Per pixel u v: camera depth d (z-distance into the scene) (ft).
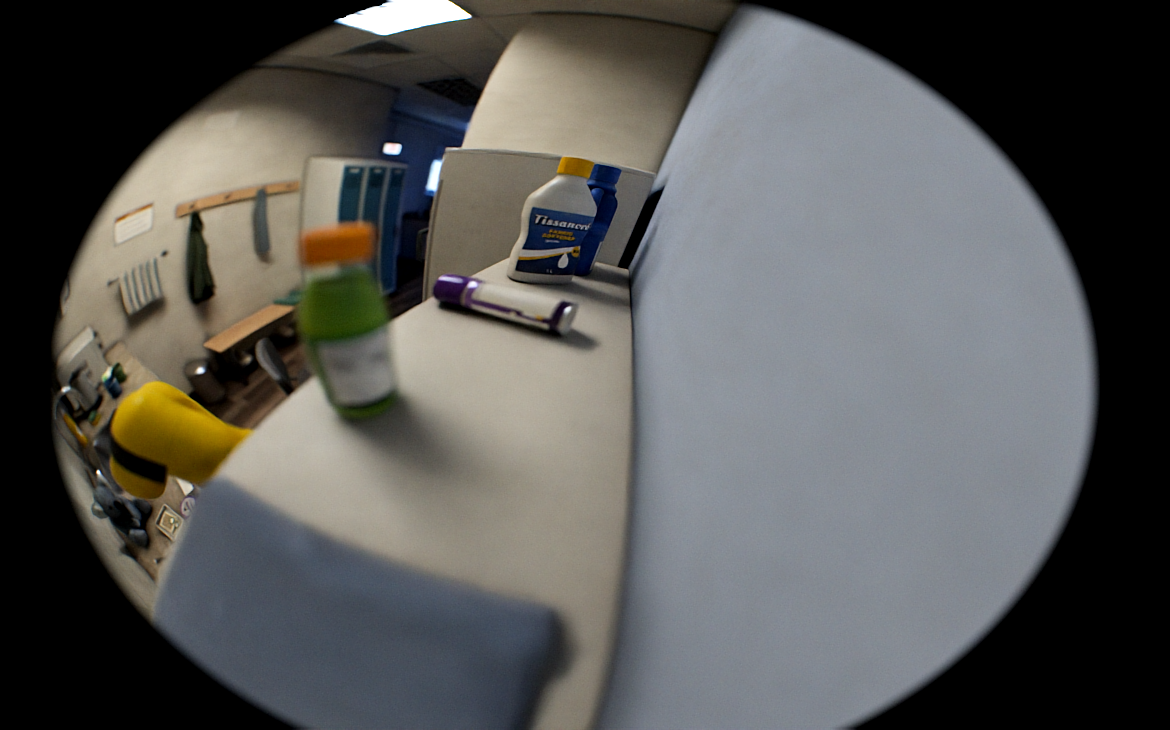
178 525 0.751
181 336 3.209
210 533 0.210
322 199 4.926
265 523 0.284
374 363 0.536
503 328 1.105
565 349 1.072
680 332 0.725
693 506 0.386
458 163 1.920
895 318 0.164
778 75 0.221
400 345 0.883
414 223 12.960
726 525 0.297
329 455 0.513
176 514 0.796
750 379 0.376
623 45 1.322
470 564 0.419
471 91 4.787
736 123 0.560
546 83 2.123
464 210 2.290
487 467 0.605
